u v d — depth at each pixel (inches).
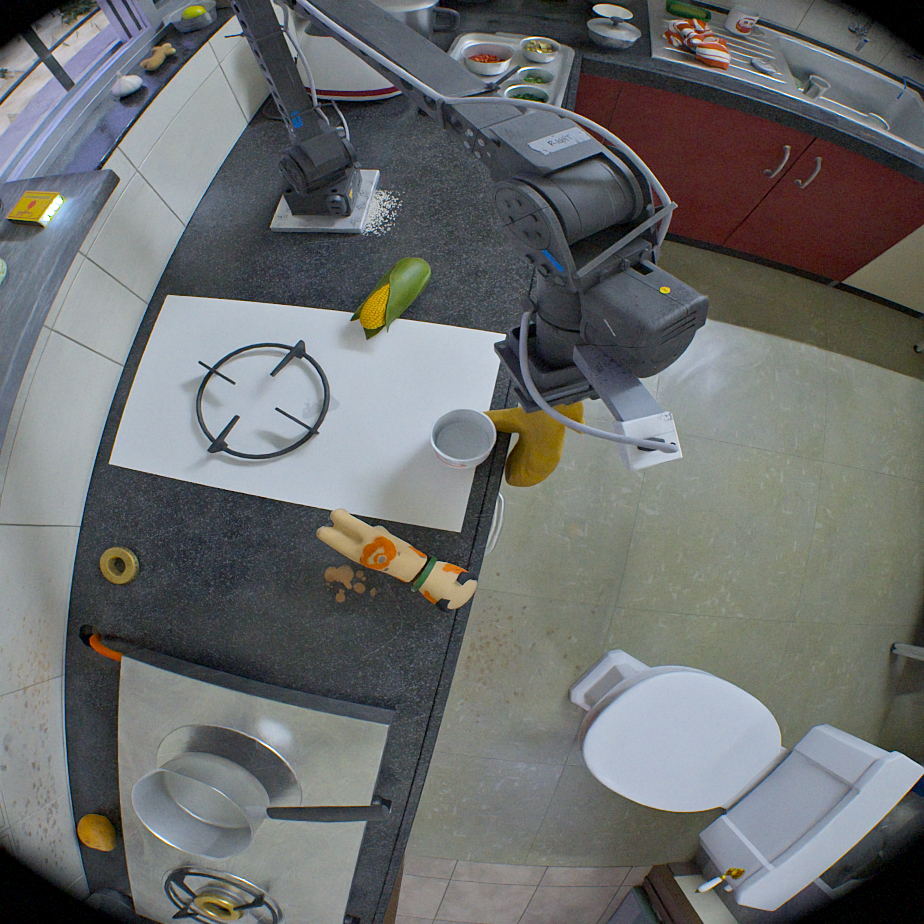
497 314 31.77
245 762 24.23
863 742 33.75
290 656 28.51
